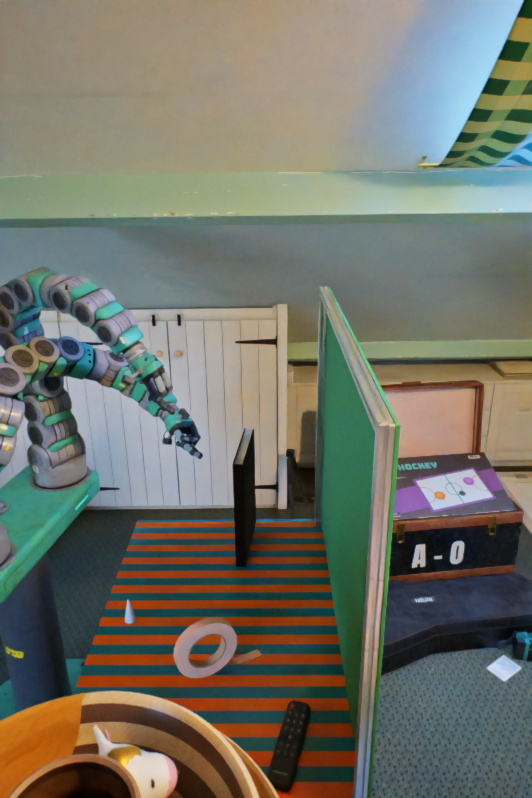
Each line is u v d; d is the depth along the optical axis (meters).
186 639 1.159
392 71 1.355
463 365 3.687
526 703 2.073
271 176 1.747
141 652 1.279
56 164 1.701
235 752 0.530
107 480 3.196
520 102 1.279
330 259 2.362
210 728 0.551
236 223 1.769
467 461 2.833
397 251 2.296
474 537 2.630
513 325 3.233
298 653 1.271
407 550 2.610
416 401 2.964
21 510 1.685
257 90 1.411
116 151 1.643
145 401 1.709
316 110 1.484
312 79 1.377
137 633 1.331
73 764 0.384
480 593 2.380
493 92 1.252
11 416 1.396
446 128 1.559
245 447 1.532
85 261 2.356
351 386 1.069
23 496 1.758
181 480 3.196
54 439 1.765
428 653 2.274
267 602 1.421
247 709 1.141
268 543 1.644
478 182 1.739
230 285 2.621
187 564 1.561
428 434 3.013
